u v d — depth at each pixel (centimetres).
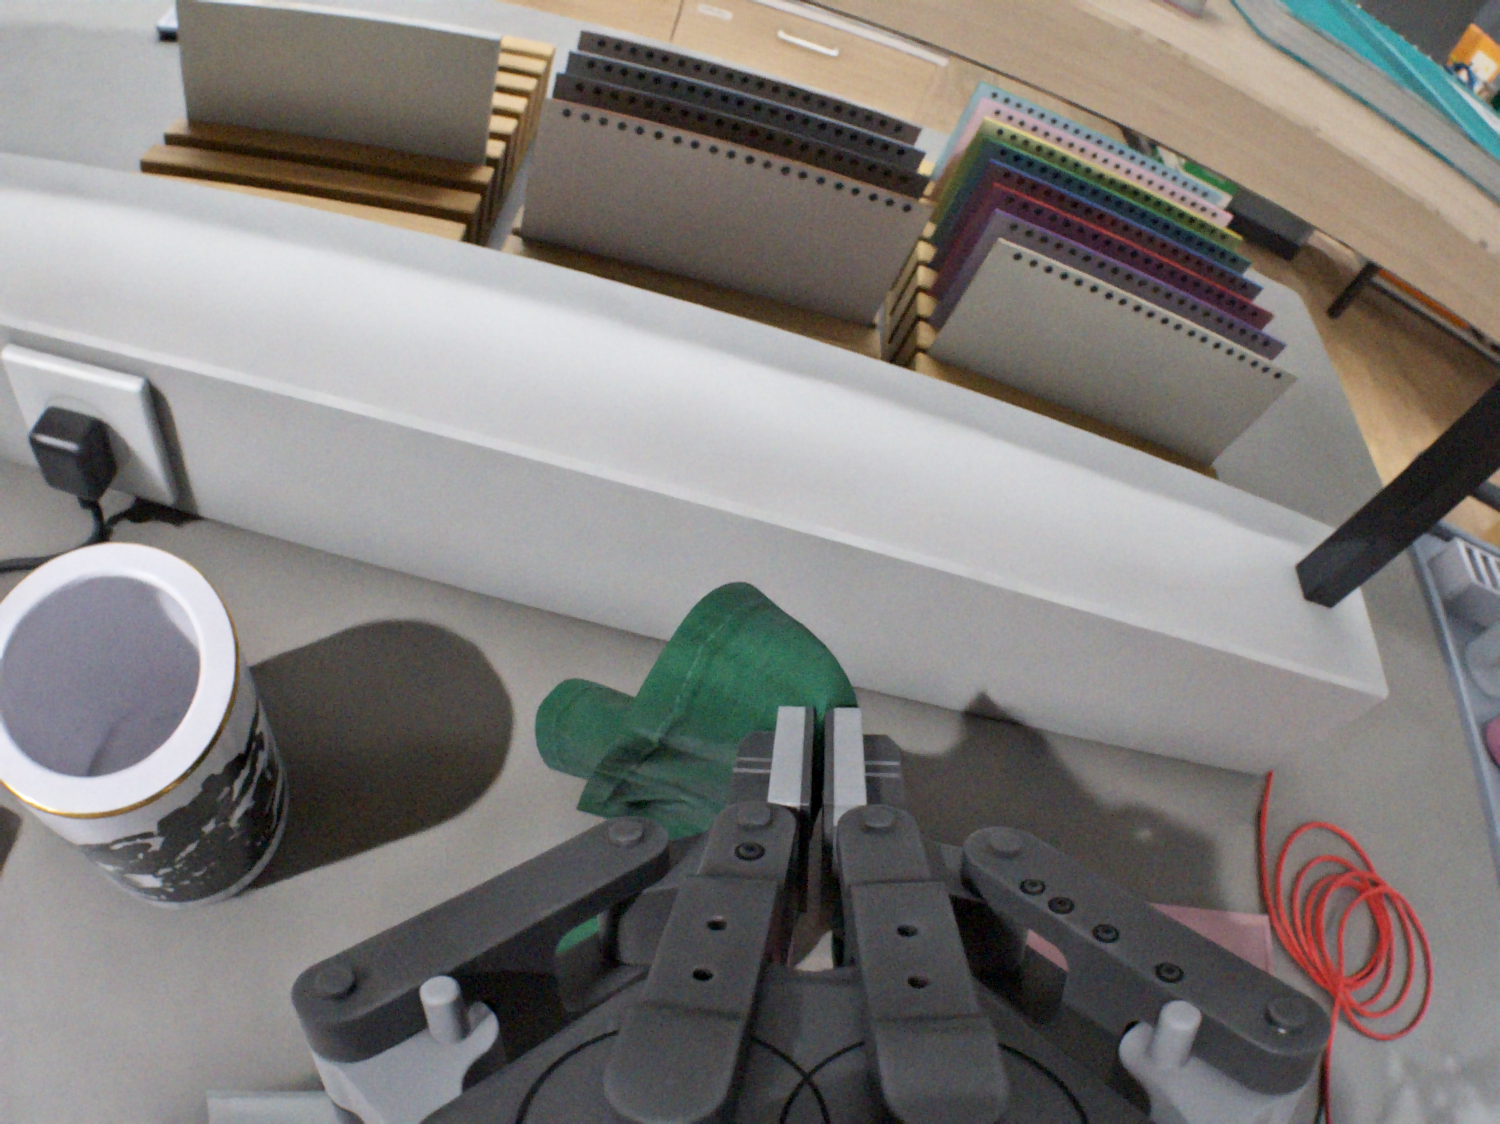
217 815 27.9
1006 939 12.7
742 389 41.8
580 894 11.9
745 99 48.8
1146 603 42.2
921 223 48.2
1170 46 15.6
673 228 49.8
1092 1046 11.1
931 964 10.0
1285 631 44.6
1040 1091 8.7
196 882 30.3
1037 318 51.5
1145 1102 9.2
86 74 58.7
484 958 10.8
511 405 37.4
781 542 39.3
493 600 45.2
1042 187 54.0
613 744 21.3
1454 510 269.0
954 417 45.2
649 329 42.2
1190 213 59.5
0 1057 26.0
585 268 50.6
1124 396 55.2
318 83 47.7
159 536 41.0
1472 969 50.4
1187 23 17.5
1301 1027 8.9
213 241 37.5
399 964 10.4
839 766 15.4
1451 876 54.5
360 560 43.7
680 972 9.9
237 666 27.0
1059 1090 8.7
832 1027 9.8
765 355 43.5
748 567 41.0
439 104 49.6
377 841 37.0
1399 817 56.0
